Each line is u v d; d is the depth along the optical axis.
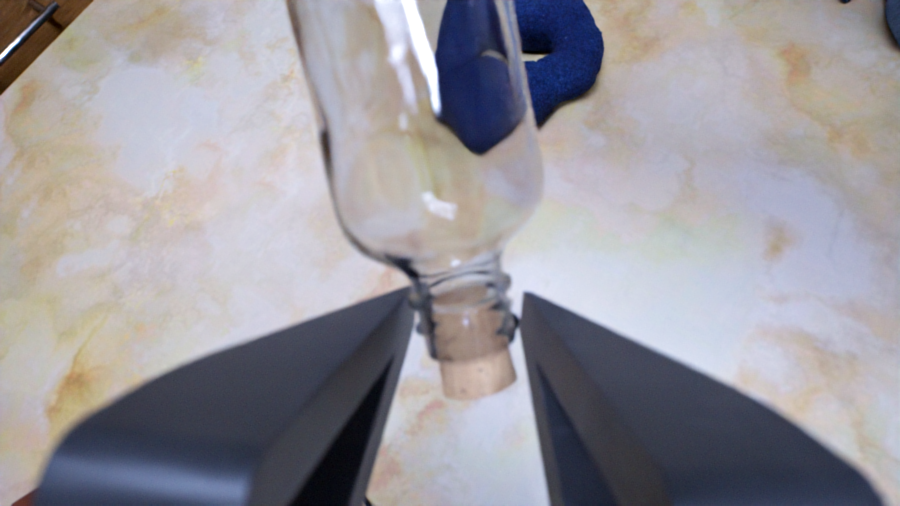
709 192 0.370
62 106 0.483
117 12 0.516
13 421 0.383
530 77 0.386
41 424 0.379
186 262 0.409
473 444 0.334
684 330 0.340
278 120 0.443
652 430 0.063
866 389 0.314
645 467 0.059
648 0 0.433
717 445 0.060
